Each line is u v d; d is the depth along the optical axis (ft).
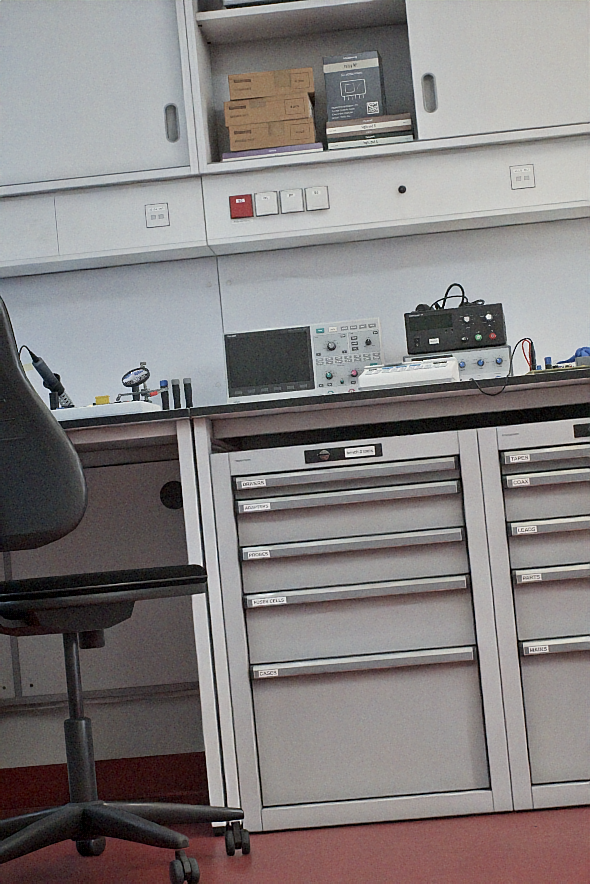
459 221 16.310
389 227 16.287
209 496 14.374
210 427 14.686
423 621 14.290
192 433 14.491
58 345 17.014
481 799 14.123
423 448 14.267
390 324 16.796
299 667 14.243
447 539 14.200
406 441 14.279
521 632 14.231
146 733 17.200
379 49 17.223
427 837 13.315
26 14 16.549
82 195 16.454
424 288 16.786
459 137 16.138
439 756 14.238
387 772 14.262
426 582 14.200
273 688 14.354
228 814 13.310
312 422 14.735
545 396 14.607
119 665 16.998
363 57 16.492
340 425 14.718
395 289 16.806
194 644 16.954
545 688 14.200
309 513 14.390
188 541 14.372
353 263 16.844
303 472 14.313
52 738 17.263
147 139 16.420
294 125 16.450
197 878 12.144
